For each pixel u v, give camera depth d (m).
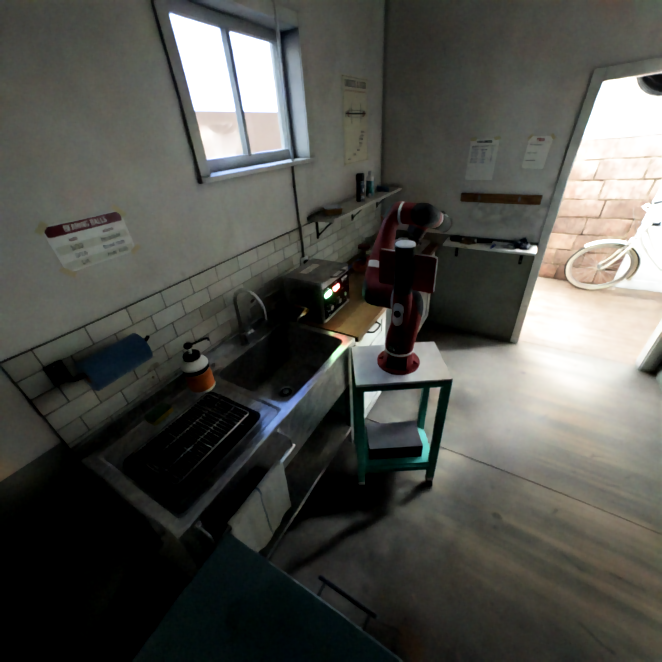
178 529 0.948
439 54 2.330
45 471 1.110
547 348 3.009
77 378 1.024
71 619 1.330
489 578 1.537
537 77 2.145
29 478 1.077
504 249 2.573
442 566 1.585
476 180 2.603
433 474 1.870
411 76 2.474
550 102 2.171
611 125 3.335
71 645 1.361
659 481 1.901
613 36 1.928
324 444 2.004
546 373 2.719
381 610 1.458
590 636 1.374
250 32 1.542
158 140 1.179
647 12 1.842
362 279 2.411
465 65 2.289
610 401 2.422
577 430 2.216
